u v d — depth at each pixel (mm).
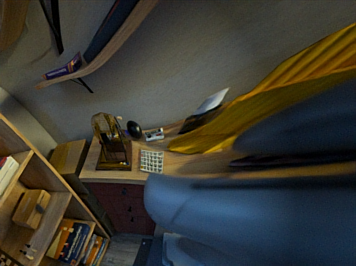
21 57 602
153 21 424
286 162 347
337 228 113
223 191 130
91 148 901
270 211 120
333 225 113
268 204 121
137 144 646
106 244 1303
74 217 1240
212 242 234
